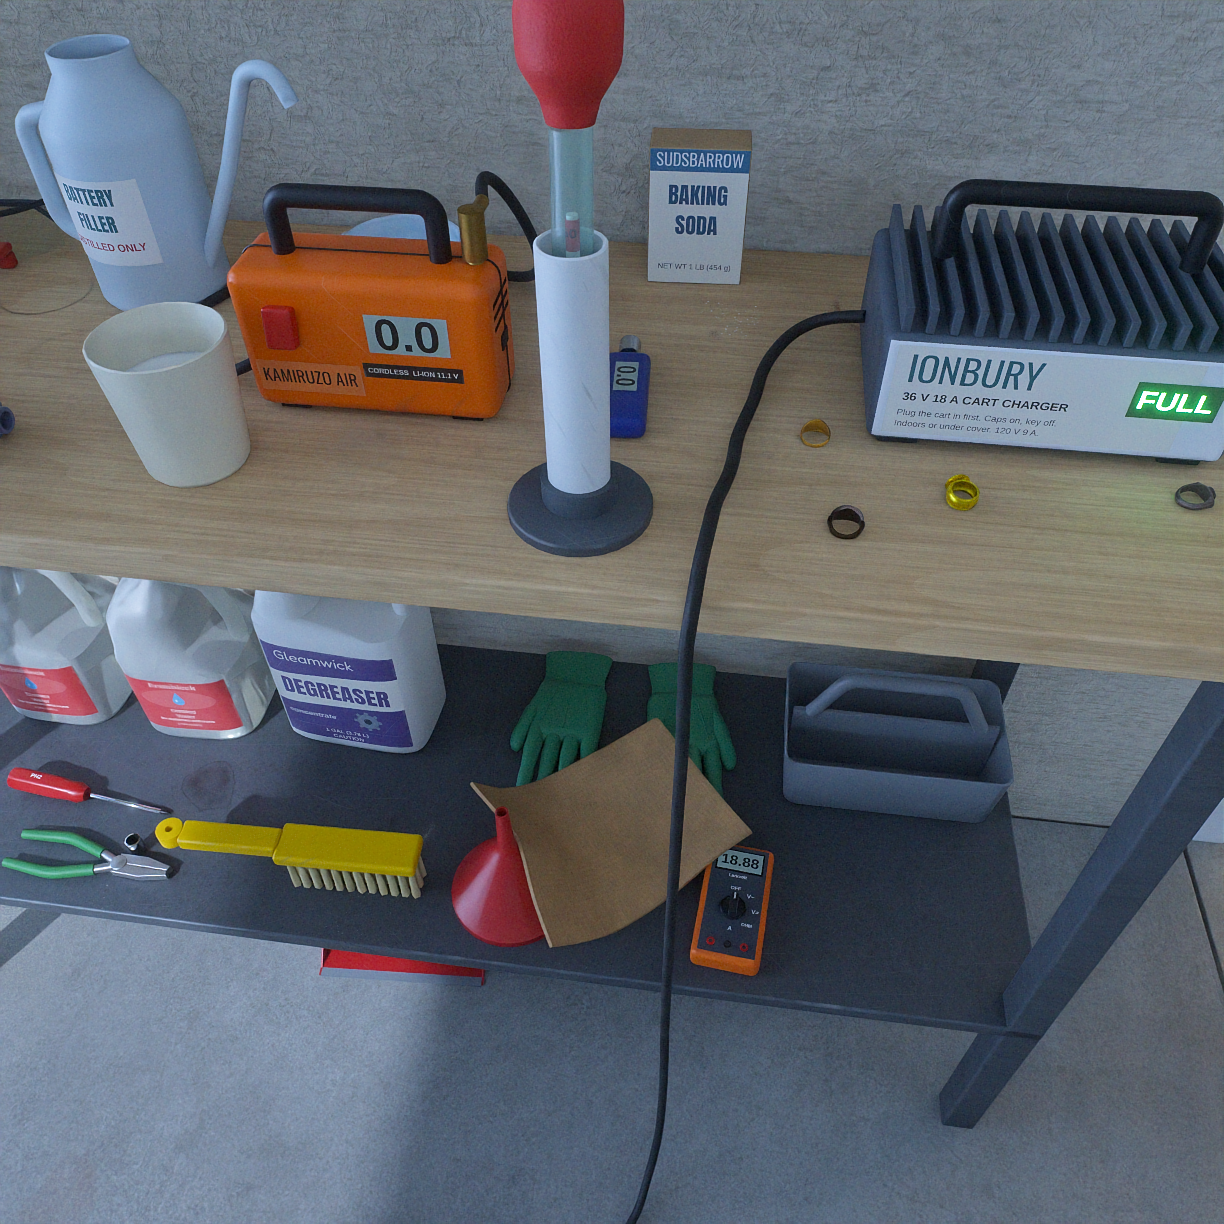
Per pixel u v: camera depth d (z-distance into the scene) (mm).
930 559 659
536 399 789
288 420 771
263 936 1128
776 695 1357
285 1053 1325
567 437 629
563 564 657
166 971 1403
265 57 914
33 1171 1226
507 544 671
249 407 783
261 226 1004
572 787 1234
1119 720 1388
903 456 736
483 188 709
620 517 673
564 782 1236
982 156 892
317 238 731
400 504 700
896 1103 1278
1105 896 843
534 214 986
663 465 730
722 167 840
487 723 1326
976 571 651
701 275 910
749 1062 1314
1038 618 621
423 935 1119
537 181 962
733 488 711
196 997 1377
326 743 1304
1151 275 708
